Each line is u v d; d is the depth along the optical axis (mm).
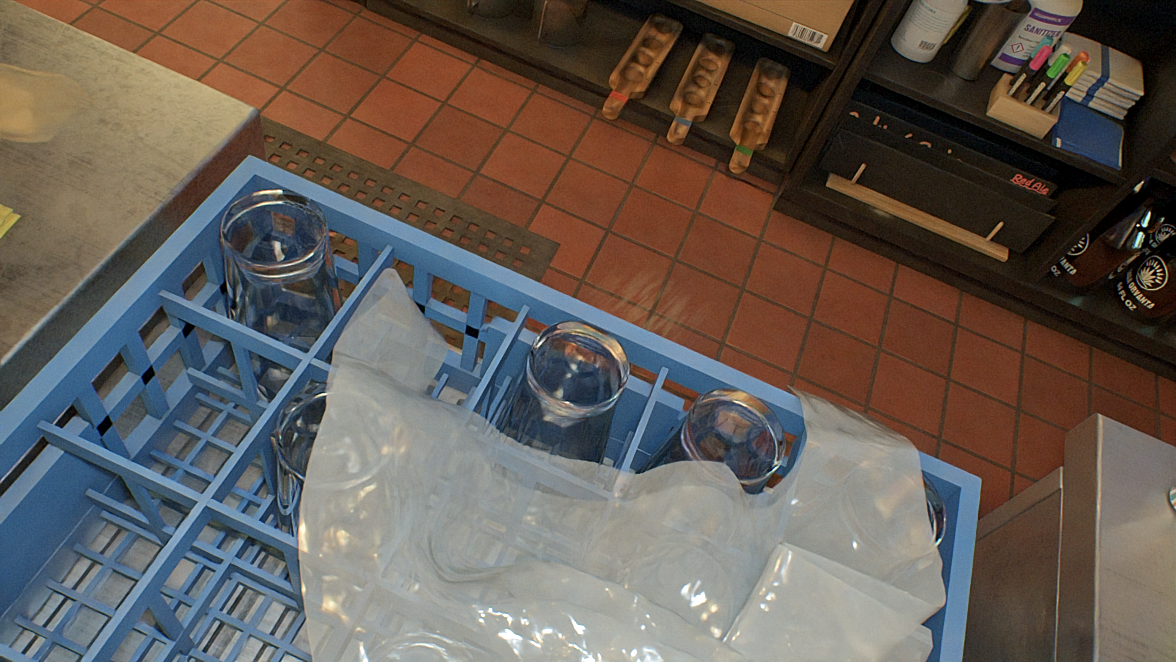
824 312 1794
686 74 1938
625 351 540
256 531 436
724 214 1896
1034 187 1778
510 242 1730
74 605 507
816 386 1683
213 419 604
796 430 536
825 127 1656
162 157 614
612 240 1788
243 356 517
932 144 1790
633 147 1957
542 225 1773
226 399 614
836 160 1784
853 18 1750
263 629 537
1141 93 1576
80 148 604
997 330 1865
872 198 1794
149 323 638
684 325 1701
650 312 1702
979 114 1544
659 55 1957
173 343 540
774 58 2042
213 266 547
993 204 1726
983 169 1790
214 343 604
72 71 641
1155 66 1609
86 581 530
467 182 1797
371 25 2010
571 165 1886
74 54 651
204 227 513
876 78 1556
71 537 517
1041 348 1862
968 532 501
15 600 490
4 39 645
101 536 549
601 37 1984
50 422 450
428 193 1752
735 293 1774
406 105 1887
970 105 1554
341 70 1907
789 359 1707
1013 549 606
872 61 1569
